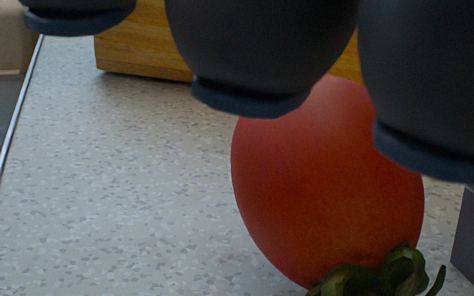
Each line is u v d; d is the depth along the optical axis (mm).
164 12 378
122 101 371
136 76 407
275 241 199
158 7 378
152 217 265
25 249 242
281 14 63
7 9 607
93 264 235
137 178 293
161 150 318
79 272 231
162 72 393
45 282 225
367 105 201
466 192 229
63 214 264
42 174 293
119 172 297
